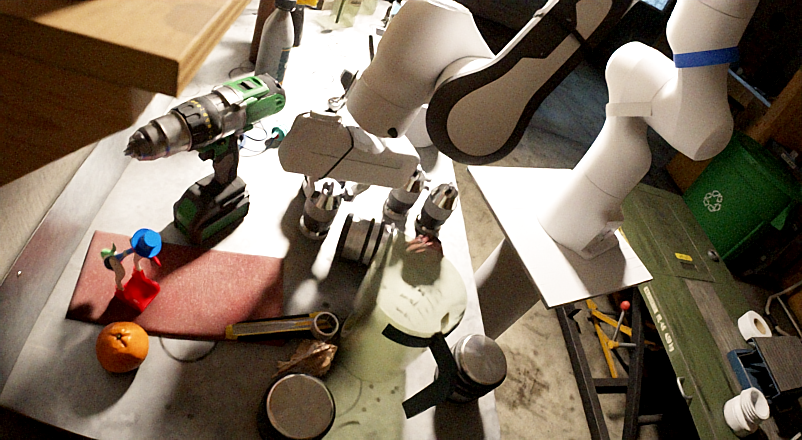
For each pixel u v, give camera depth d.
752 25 5.252
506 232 0.761
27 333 0.372
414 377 0.515
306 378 0.395
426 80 0.483
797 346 1.142
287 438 0.348
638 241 1.564
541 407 1.442
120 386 0.382
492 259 0.934
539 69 0.381
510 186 0.878
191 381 0.418
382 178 0.601
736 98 4.738
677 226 1.775
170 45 0.148
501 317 0.926
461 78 0.400
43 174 0.379
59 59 0.140
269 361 0.470
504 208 0.812
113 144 0.540
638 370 1.372
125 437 0.345
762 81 5.851
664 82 0.610
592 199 0.731
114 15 0.151
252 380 0.445
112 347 0.372
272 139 0.784
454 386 0.374
